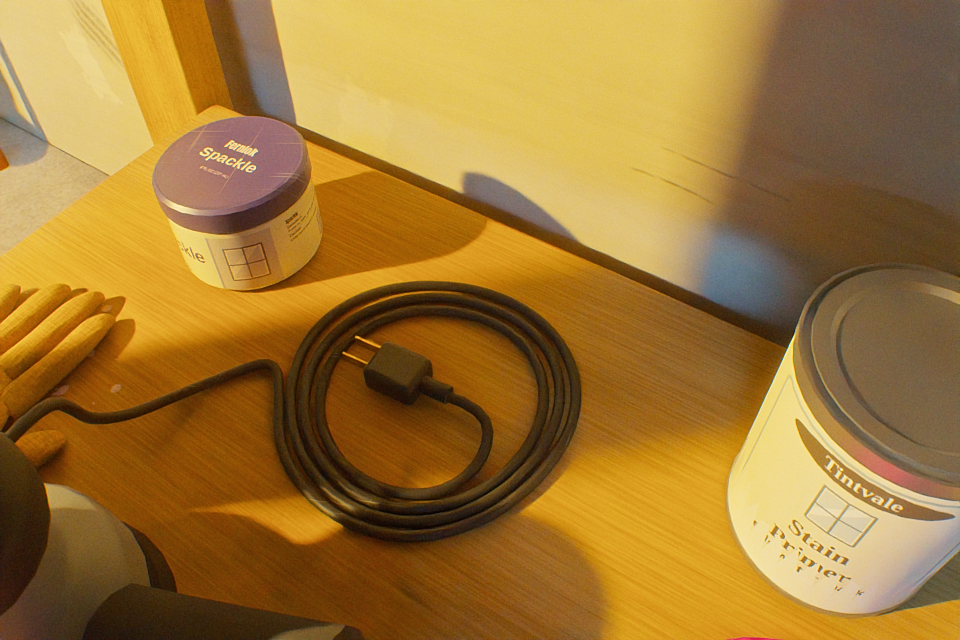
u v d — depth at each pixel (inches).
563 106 18.99
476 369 17.09
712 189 18.05
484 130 21.13
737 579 13.81
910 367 10.96
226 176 17.35
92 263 19.60
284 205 17.34
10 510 9.48
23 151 40.24
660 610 13.49
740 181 17.44
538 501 14.97
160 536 14.61
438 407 16.46
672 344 17.42
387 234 19.99
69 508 12.57
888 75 13.85
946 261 15.61
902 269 12.12
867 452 10.08
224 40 25.19
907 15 12.93
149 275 19.25
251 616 11.02
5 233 35.87
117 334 17.99
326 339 17.44
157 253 19.77
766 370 16.88
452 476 15.38
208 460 15.71
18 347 16.99
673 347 17.36
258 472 15.51
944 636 12.89
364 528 14.44
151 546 14.22
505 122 20.48
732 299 19.97
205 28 22.81
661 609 13.50
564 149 19.92
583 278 18.81
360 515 14.68
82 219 20.76
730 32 15.18
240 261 17.81
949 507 10.04
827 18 13.84
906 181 15.02
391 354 16.57
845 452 10.47
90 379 17.13
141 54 23.54
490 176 22.23
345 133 24.81
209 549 14.43
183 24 22.05
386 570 14.12
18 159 39.78
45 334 17.29
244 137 18.31
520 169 21.34
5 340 17.30
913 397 10.61
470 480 15.31
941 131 13.92
